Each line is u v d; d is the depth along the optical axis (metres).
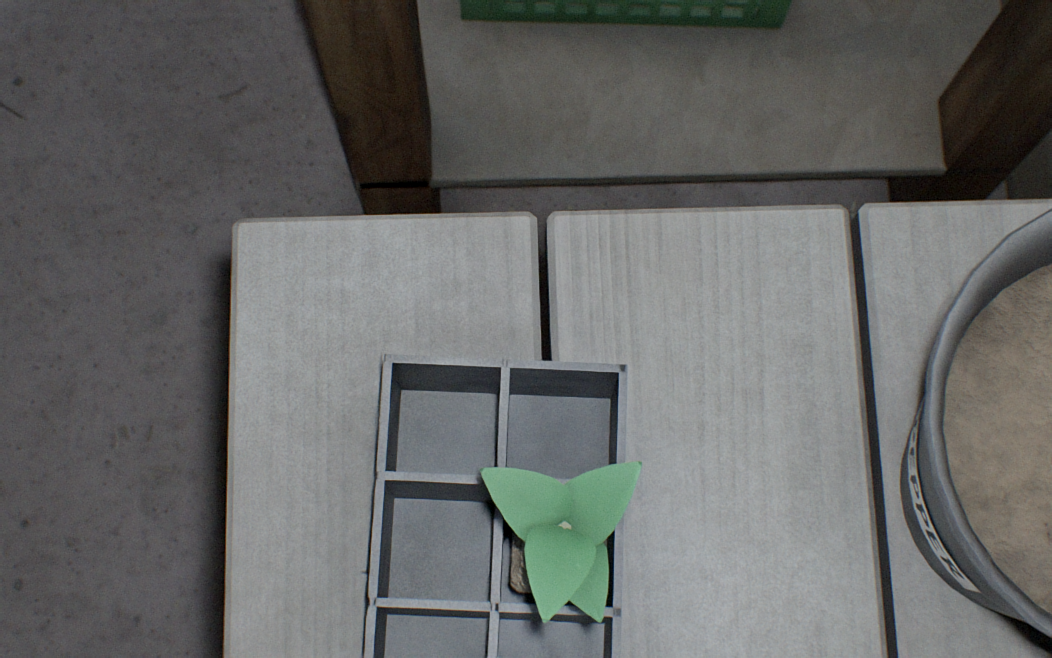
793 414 0.572
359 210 1.517
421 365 0.526
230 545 0.558
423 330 0.578
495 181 1.332
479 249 0.587
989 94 1.207
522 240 0.588
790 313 0.582
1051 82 1.151
